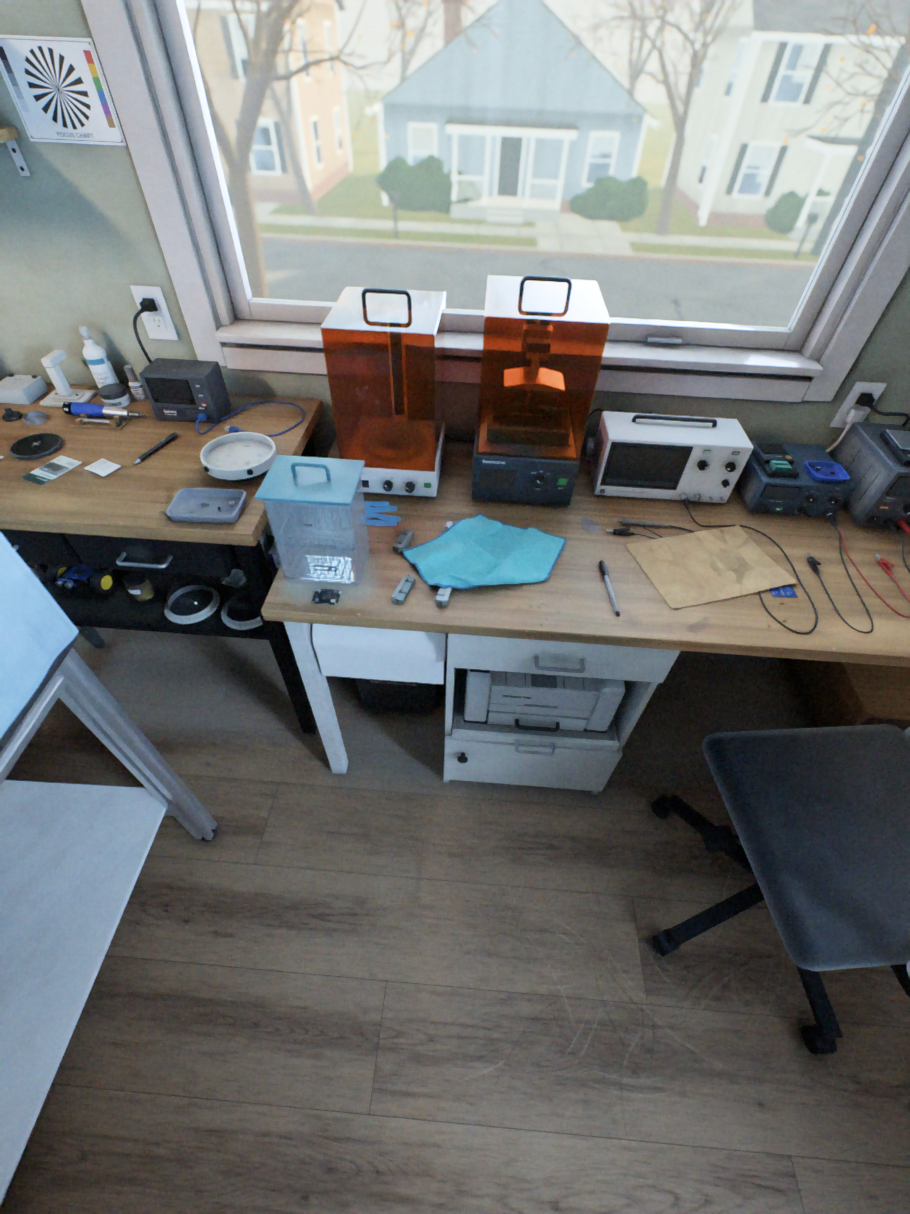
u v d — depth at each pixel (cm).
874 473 115.1
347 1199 99.0
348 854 140.4
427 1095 109.0
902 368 121.4
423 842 143.0
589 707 123.3
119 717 98.9
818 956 86.8
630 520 117.5
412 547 110.9
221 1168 101.3
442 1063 112.5
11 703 72.8
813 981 115.8
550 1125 106.5
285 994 119.7
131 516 101.3
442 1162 102.6
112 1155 102.0
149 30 90.1
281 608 98.4
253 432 123.4
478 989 121.3
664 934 125.6
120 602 141.1
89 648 183.8
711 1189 101.2
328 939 127.2
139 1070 110.4
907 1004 121.7
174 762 156.4
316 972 122.7
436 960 124.9
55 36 91.4
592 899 134.7
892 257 104.8
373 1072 111.2
